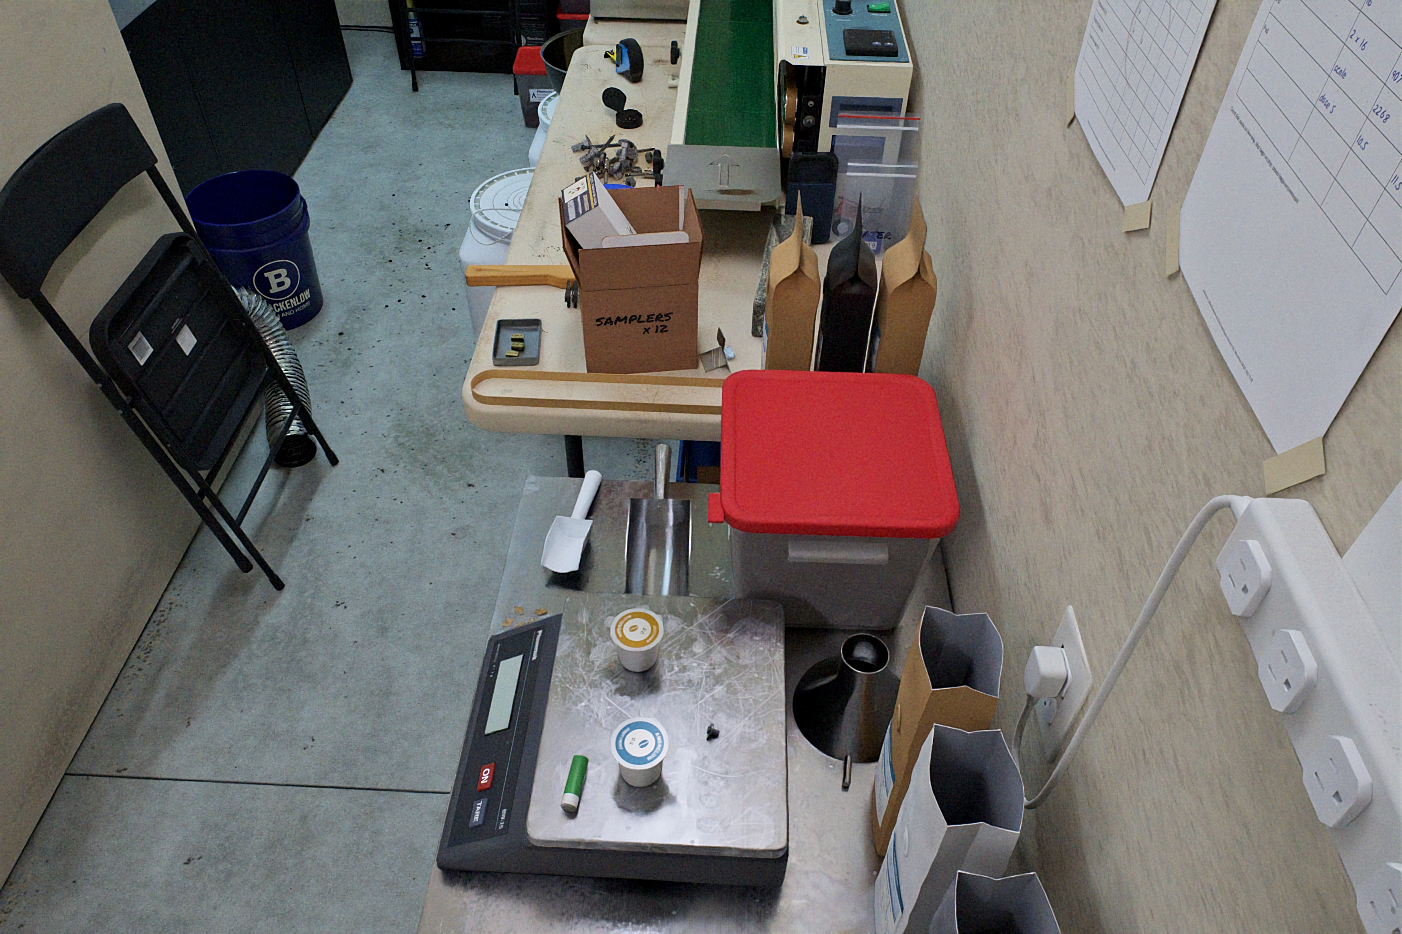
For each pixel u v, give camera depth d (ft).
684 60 6.105
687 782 2.927
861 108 5.114
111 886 5.812
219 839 6.020
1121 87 2.394
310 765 6.374
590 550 3.989
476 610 7.269
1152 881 2.068
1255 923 1.681
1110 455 2.384
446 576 7.491
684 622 3.339
